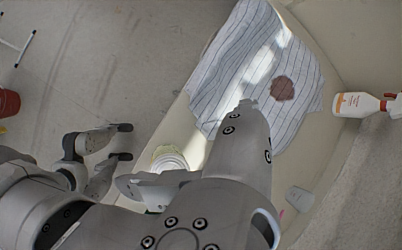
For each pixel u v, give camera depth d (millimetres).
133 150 1249
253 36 309
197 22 1147
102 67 1095
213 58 299
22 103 1004
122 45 1090
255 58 347
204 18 1148
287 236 484
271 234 69
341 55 366
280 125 363
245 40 299
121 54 1102
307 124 436
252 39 316
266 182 77
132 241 54
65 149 502
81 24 990
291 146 437
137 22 1072
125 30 1069
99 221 61
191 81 340
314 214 443
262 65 350
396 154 264
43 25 915
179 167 284
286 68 341
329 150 478
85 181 531
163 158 277
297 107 351
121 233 58
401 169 235
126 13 1041
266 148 87
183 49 1174
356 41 282
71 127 1130
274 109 366
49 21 920
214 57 299
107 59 1090
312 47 395
